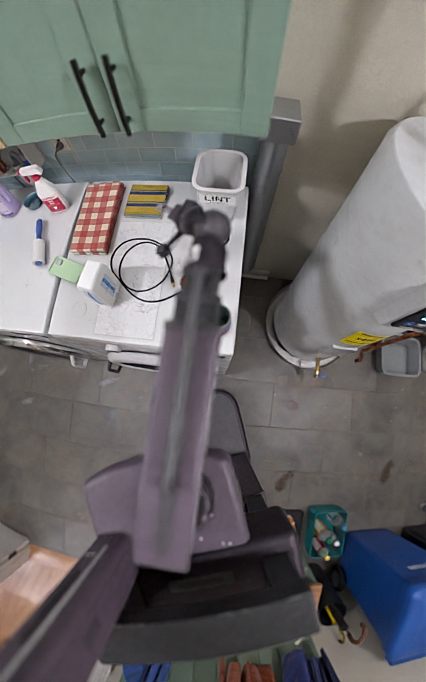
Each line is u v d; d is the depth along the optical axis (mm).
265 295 1947
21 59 306
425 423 1797
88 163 973
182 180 1079
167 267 926
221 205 836
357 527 1669
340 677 784
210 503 520
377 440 1778
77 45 301
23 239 949
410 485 1717
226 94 424
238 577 483
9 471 1703
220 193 768
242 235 950
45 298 905
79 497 1690
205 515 470
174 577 482
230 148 881
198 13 265
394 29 358
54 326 887
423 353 1774
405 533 1580
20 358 1851
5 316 893
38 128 483
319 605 1202
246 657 950
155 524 371
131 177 1068
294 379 1849
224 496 525
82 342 980
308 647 1006
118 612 345
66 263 922
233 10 258
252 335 1897
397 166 465
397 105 571
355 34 405
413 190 449
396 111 592
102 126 500
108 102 437
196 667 867
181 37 309
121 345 936
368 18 354
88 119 477
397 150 467
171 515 371
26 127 473
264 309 1930
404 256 555
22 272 923
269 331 1898
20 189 997
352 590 1324
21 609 1486
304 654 874
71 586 309
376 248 625
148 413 1802
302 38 450
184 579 481
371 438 1781
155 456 389
